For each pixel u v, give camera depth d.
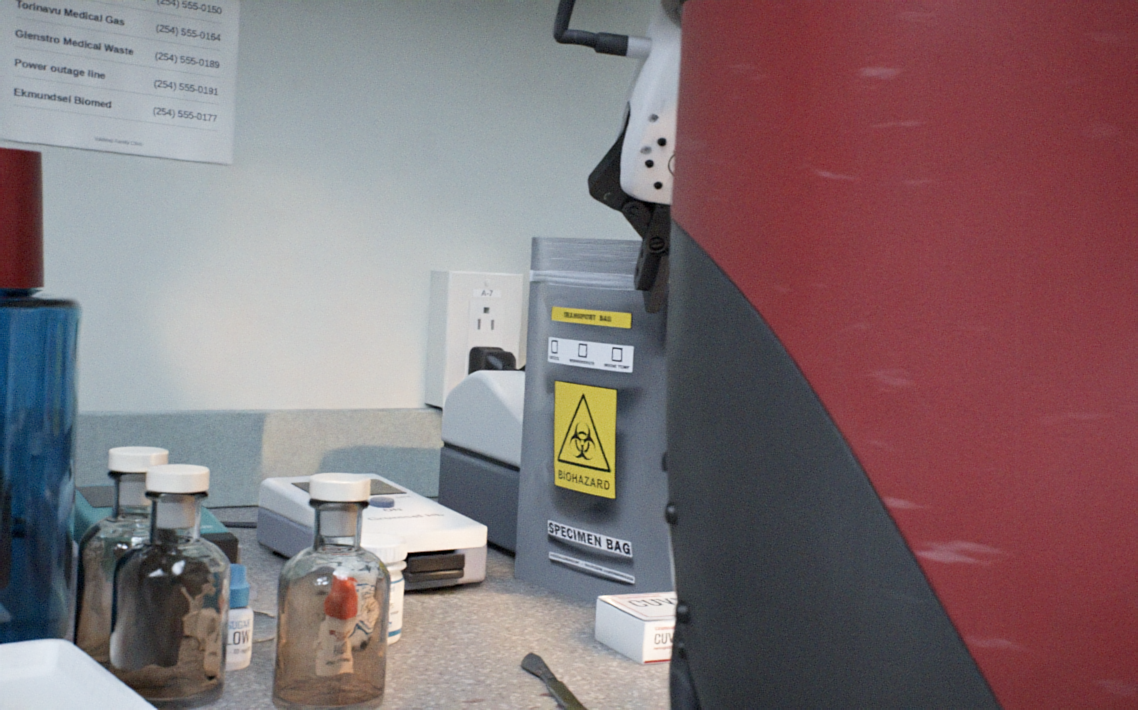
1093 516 0.223
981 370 0.227
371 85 1.184
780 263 0.243
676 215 0.274
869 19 0.230
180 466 0.663
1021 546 0.225
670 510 0.278
